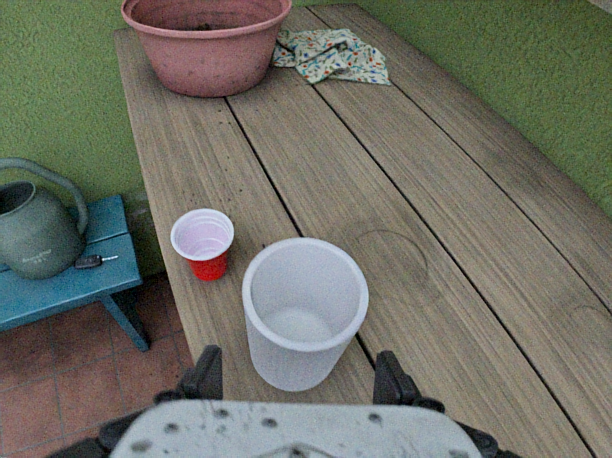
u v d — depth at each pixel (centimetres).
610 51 36.8
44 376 100.0
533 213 40.9
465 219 39.1
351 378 27.6
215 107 47.1
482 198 41.5
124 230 83.9
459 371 28.7
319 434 9.1
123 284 75.8
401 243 36.2
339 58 54.7
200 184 38.4
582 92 41.9
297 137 44.8
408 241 36.5
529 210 41.1
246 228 35.5
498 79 53.3
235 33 39.2
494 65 53.0
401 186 41.2
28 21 52.7
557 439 25.5
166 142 42.1
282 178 40.2
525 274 35.3
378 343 29.6
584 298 34.1
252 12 53.4
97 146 78.8
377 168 42.7
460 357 29.4
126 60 53.4
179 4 51.5
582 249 38.2
